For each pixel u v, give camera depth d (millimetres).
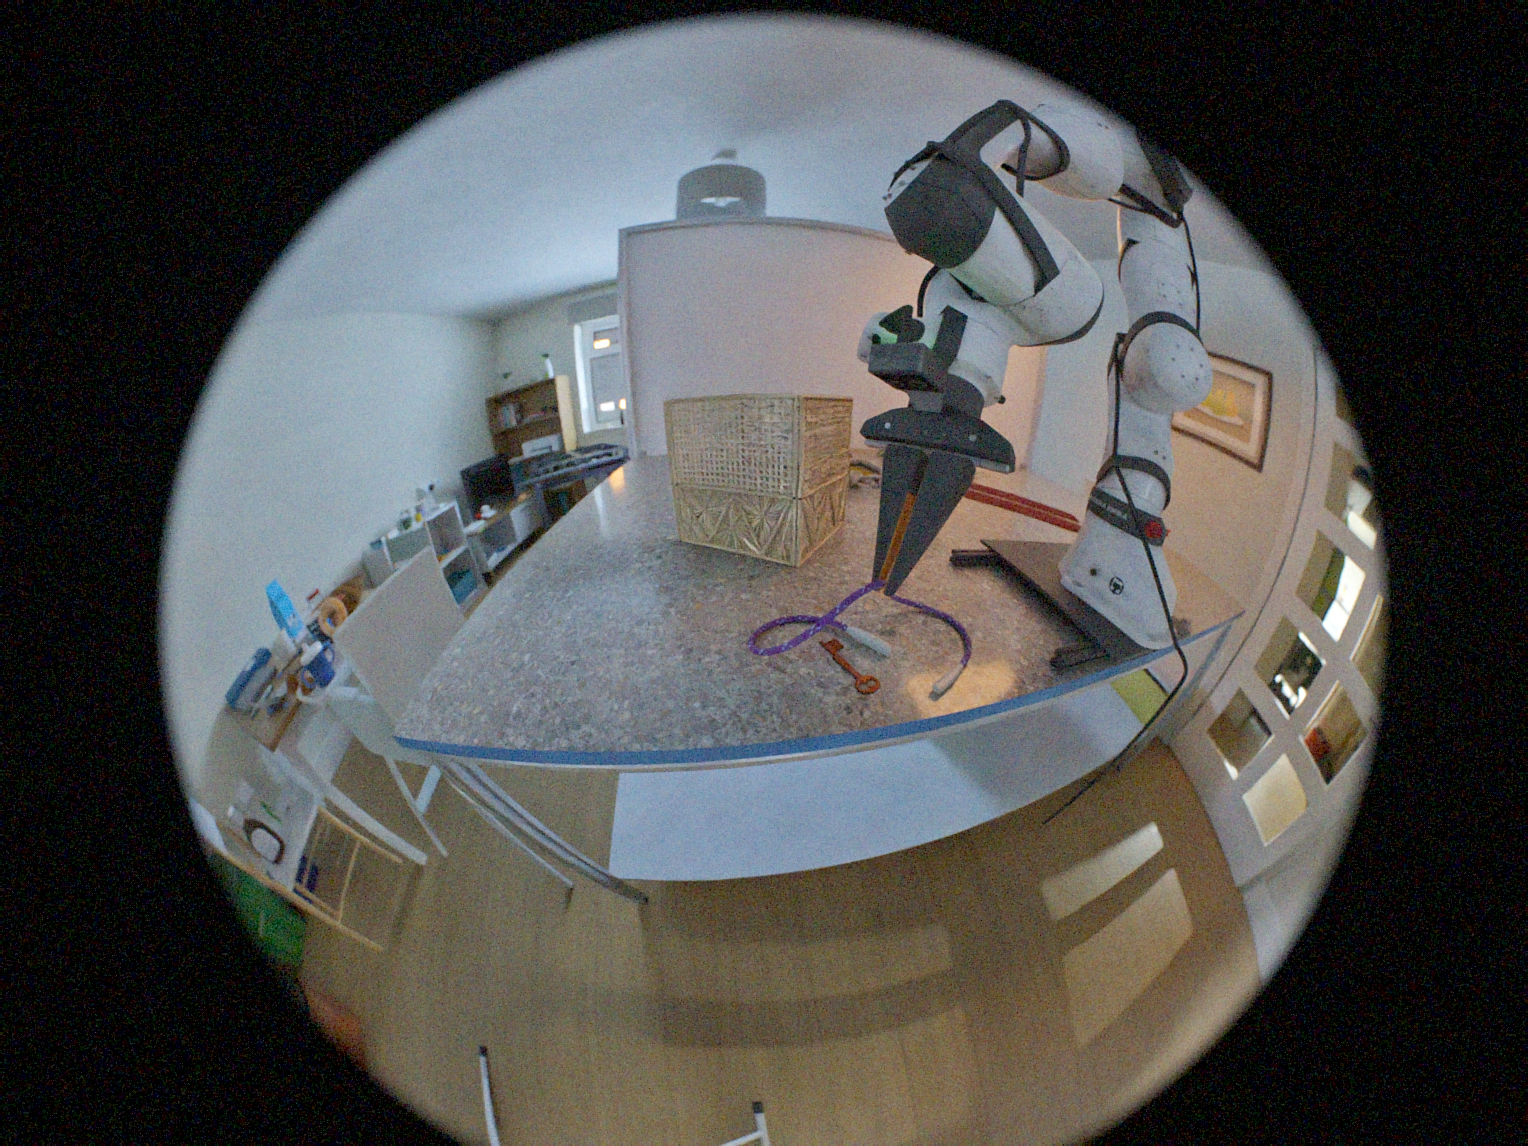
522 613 373
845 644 328
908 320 176
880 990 523
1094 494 328
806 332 1025
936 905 705
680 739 242
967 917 654
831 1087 286
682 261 790
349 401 704
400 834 664
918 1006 463
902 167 82
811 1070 338
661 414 1154
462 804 863
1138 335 149
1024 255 97
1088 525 342
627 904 719
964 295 179
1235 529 535
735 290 895
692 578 431
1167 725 943
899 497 263
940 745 921
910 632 342
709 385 1115
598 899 716
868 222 1118
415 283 593
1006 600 392
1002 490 909
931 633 340
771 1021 468
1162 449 217
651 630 347
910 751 913
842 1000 511
